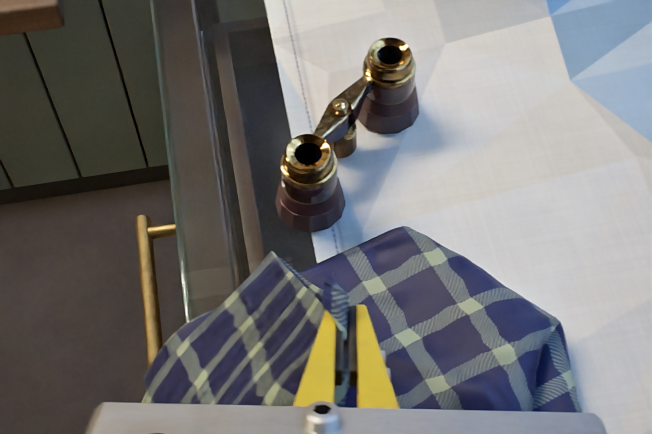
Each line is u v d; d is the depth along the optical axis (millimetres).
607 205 415
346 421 163
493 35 469
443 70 458
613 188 420
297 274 383
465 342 364
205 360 360
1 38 1194
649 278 396
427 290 384
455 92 450
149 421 162
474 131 438
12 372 1395
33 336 1426
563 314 387
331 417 159
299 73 458
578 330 384
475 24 473
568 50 463
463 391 350
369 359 226
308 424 160
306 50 466
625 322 385
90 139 1385
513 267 399
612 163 427
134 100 1332
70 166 1428
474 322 369
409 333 375
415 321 378
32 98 1293
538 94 449
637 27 471
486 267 400
